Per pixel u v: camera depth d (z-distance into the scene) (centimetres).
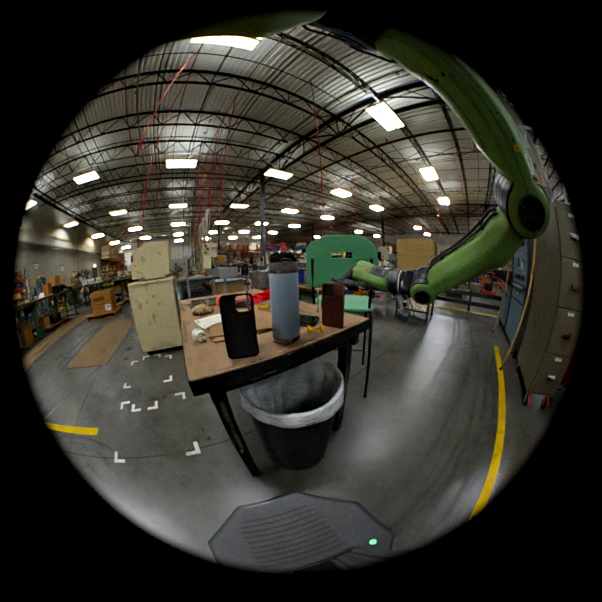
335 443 72.5
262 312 80.6
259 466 57.4
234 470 52.4
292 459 51.3
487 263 16.7
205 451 60.5
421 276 31.6
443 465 35.6
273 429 46.0
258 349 43.2
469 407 64.6
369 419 86.8
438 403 82.0
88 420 33.6
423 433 63.1
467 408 64.9
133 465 29.1
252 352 43.7
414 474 39.0
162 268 158.6
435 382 104.5
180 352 170.2
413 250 234.4
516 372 62.7
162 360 147.2
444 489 21.1
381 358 157.8
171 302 165.6
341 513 21.1
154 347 154.5
